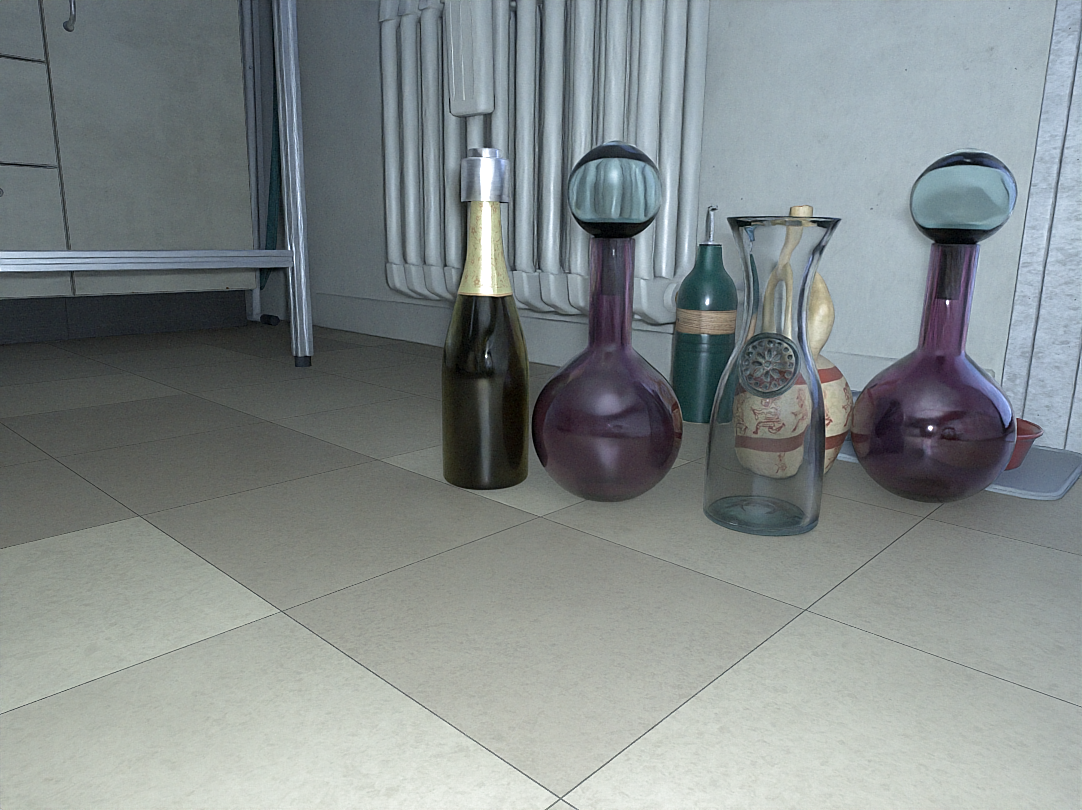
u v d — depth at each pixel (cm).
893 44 100.7
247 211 192.4
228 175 187.5
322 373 137.4
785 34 110.2
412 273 146.4
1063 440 92.7
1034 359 93.4
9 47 152.2
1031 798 34.9
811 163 110.3
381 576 56.4
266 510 69.4
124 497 72.2
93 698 41.2
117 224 171.3
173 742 37.8
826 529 67.1
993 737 39.2
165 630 48.3
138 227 174.6
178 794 34.3
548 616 50.9
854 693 42.8
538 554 60.8
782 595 54.5
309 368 142.2
